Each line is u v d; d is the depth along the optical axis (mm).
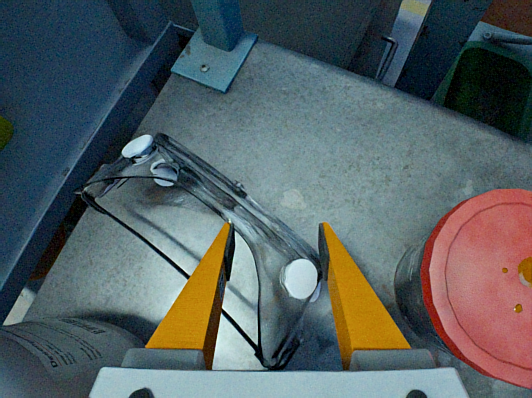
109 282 284
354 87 318
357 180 293
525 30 260
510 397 239
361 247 277
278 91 323
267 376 102
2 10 408
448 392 95
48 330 203
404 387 97
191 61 334
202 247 287
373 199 288
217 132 316
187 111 324
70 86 367
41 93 368
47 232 341
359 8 514
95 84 365
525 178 283
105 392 97
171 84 334
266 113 318
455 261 180
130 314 276
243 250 284
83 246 295
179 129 319
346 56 492
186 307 149
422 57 333
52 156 345
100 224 299
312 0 524
